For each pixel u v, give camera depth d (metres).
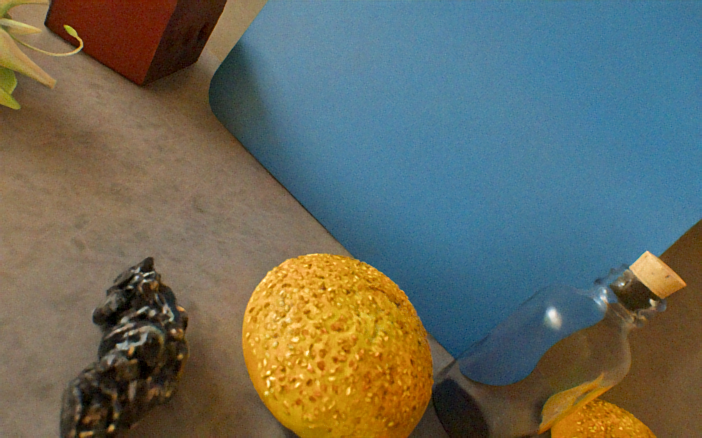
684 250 0.225
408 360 0.135
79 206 0.143
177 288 0.143
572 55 0.195
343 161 0.225
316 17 0.226
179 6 0.204
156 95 0.224
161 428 0.108
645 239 0.190
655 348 0.240
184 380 0.121
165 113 0.217
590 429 0.194
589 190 0.195
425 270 0.216
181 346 0.117
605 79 0.192
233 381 0.131
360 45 0.221
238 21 0.306
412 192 0.216
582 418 0.201
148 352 0.103
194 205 0.179
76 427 0.091
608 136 0.193
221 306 0.149
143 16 0.203
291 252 0.197
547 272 0.201
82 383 0.096
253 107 0.238
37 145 0.151
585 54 0.194
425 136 0.214
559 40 0.197
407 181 0.217
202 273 0.155
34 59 0.184
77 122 0.172
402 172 0.217
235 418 0.122
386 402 0.125
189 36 0.246
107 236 0.141
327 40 0.225
